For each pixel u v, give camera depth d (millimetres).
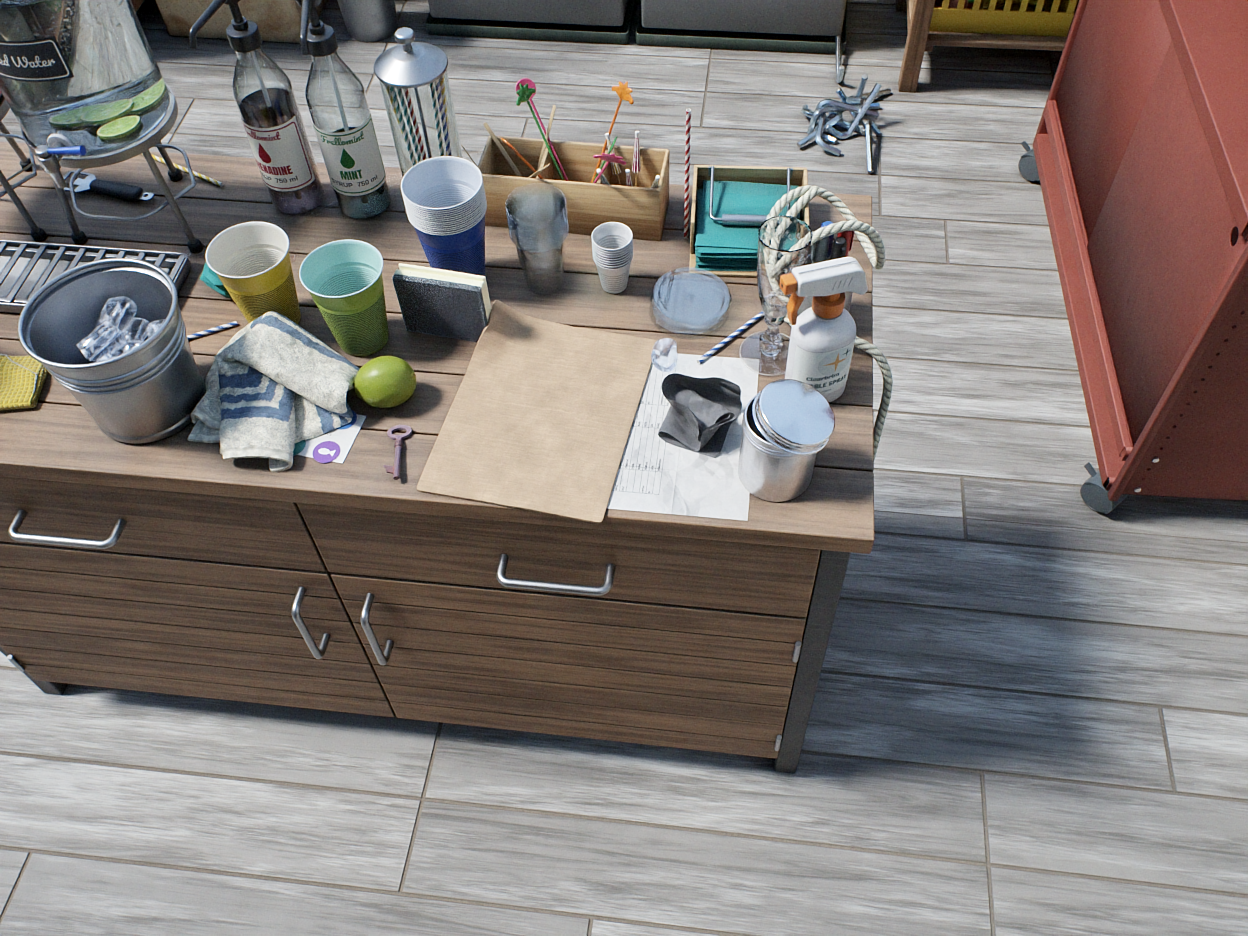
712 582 1324
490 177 1434
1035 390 2280
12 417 1321
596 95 2919
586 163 1491
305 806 1799
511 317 1369
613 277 1388
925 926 1665
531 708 1689
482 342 1345
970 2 2818
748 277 1430
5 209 1547
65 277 1241
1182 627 1949
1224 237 1635
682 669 1520
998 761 1813
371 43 3086
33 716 1907
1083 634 1946
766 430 1138
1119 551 2045
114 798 1816
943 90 2890
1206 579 2005
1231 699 1868
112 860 1758
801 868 1720
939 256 2523
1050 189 2487
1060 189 2388
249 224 1338
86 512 1374
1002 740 1834
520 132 2834
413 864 1739
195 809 1801
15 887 1738
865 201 1512
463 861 1740
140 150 1352
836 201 1442
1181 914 1667
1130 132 2051
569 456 1259
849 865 1720
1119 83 2123
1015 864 1715
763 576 1299
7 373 1345
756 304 1401
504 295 1423
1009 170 2694
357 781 1821
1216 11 1830
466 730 1869
